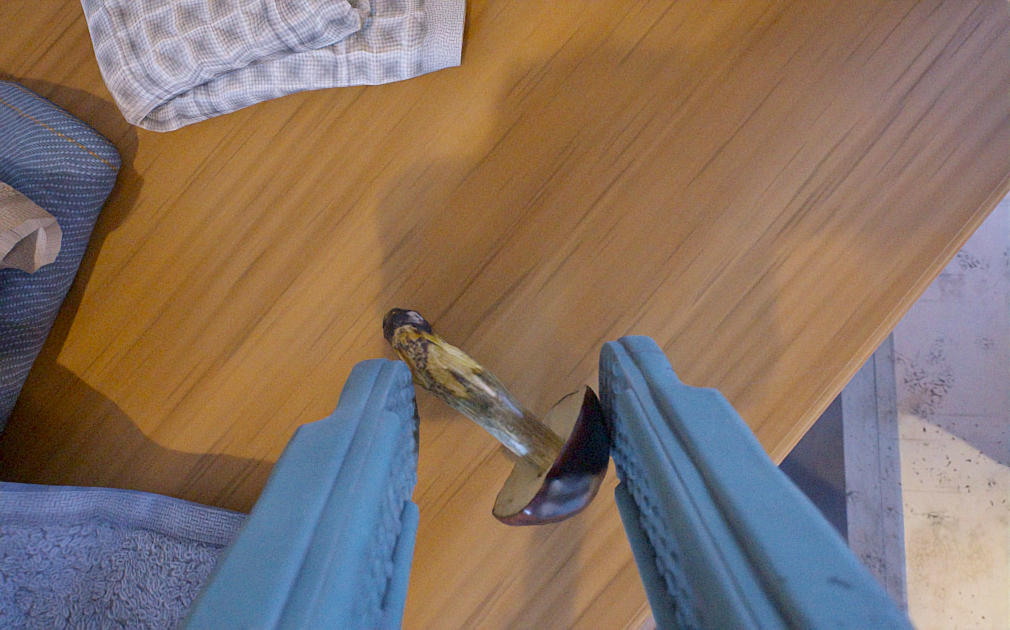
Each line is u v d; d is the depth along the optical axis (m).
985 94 0.121
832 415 0.720
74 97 0.144
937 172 0.120
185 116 0.134
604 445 0.094
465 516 0.121
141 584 0.110
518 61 0.133
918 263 0.118
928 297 0.282
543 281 0.126
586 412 0.092
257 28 0.114
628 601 0.116
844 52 0.125
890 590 0.278
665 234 0.124
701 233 0.123
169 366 0.133
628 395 0.081
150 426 0.131
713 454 0.065
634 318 0.123
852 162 0.122
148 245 0.137
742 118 0.126
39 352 0.137
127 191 0.139
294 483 0.066
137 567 0.111
